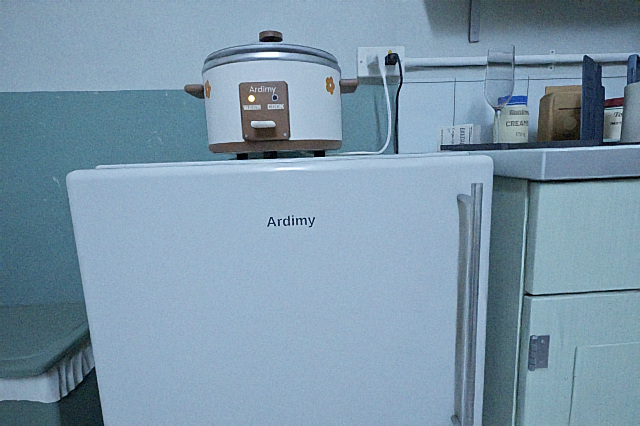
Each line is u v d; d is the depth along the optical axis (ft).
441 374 1.496
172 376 1.407
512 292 1.496
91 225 1.285
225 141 1.804
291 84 1.711
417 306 1.435
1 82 2.759
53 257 3.012
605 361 1.437
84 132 2.863
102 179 1.261
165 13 2.762
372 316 1.428
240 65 1.688
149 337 1.373
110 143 2.892
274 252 1.353
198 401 1.433
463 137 2.643
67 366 2.189
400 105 2.976
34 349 2.125
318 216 1.342
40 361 2.010
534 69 3.048
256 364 1.425
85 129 2.860
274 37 1.976
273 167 1.305
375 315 1.428
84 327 2.404
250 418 1.464
